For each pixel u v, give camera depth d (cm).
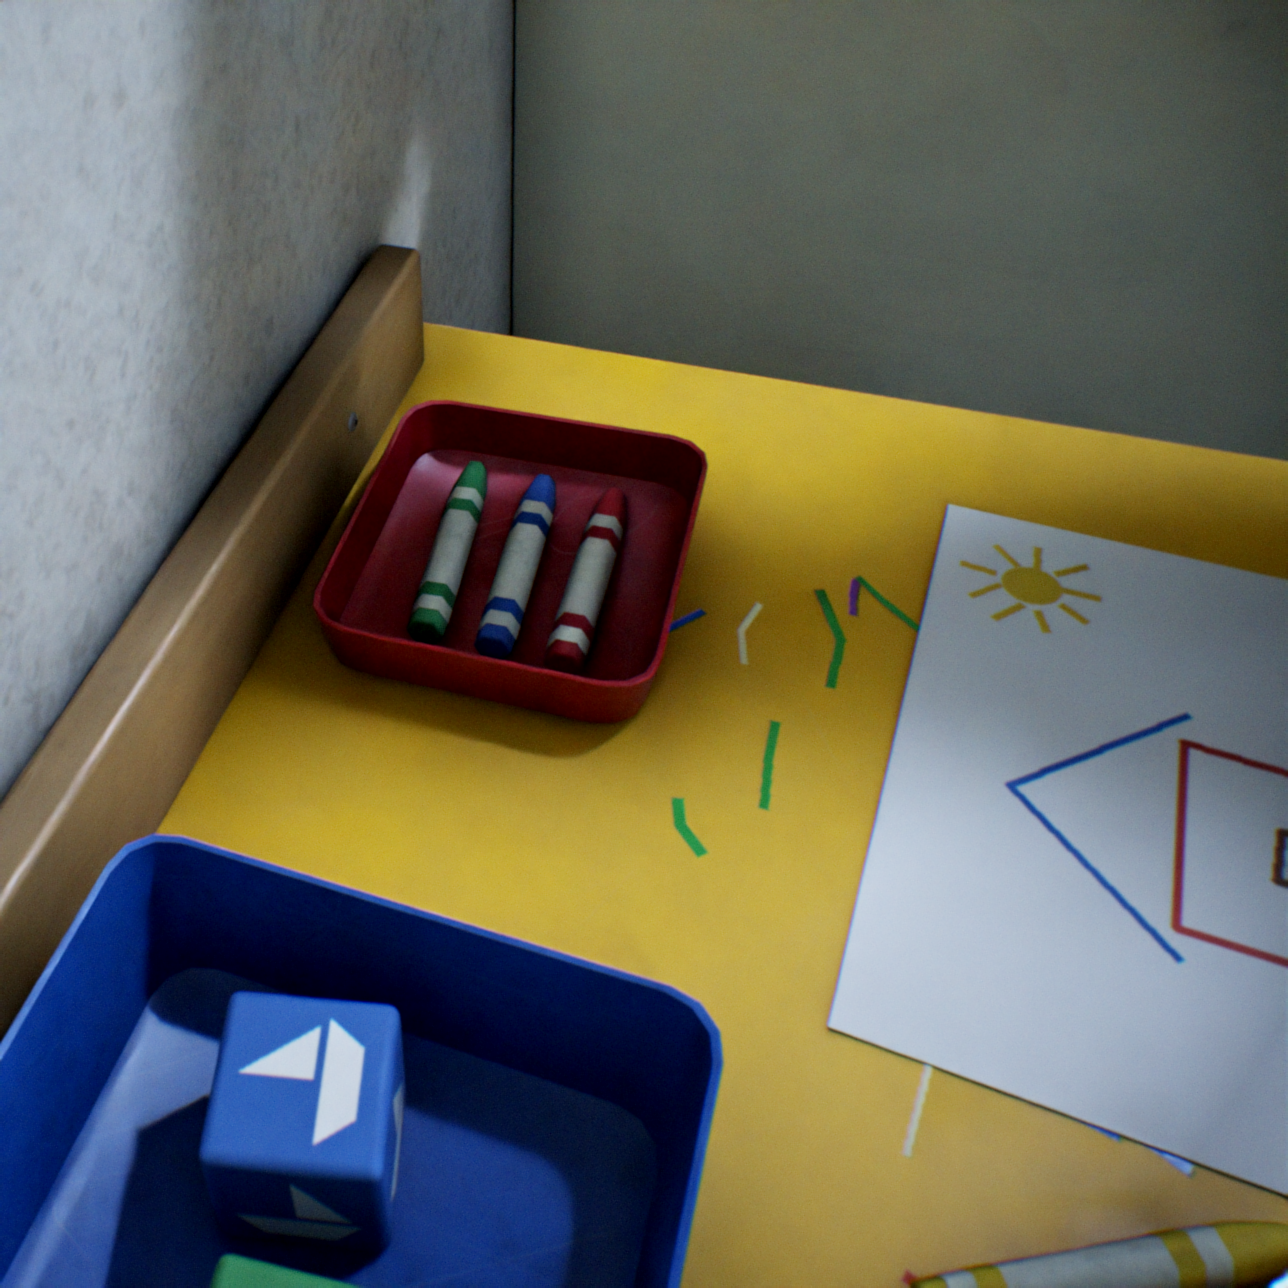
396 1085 31.6
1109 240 63.8
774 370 74.7
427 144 59.3
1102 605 45.1
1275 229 60.8
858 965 36.4
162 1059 35.7
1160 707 41.9
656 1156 32.7
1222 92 58.2
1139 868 37.9
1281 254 61.4
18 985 34.9
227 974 37.0
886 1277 30.9
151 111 37.0
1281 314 63.0
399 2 52.9
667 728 42.8
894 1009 35.5
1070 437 51.4
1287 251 61.2
